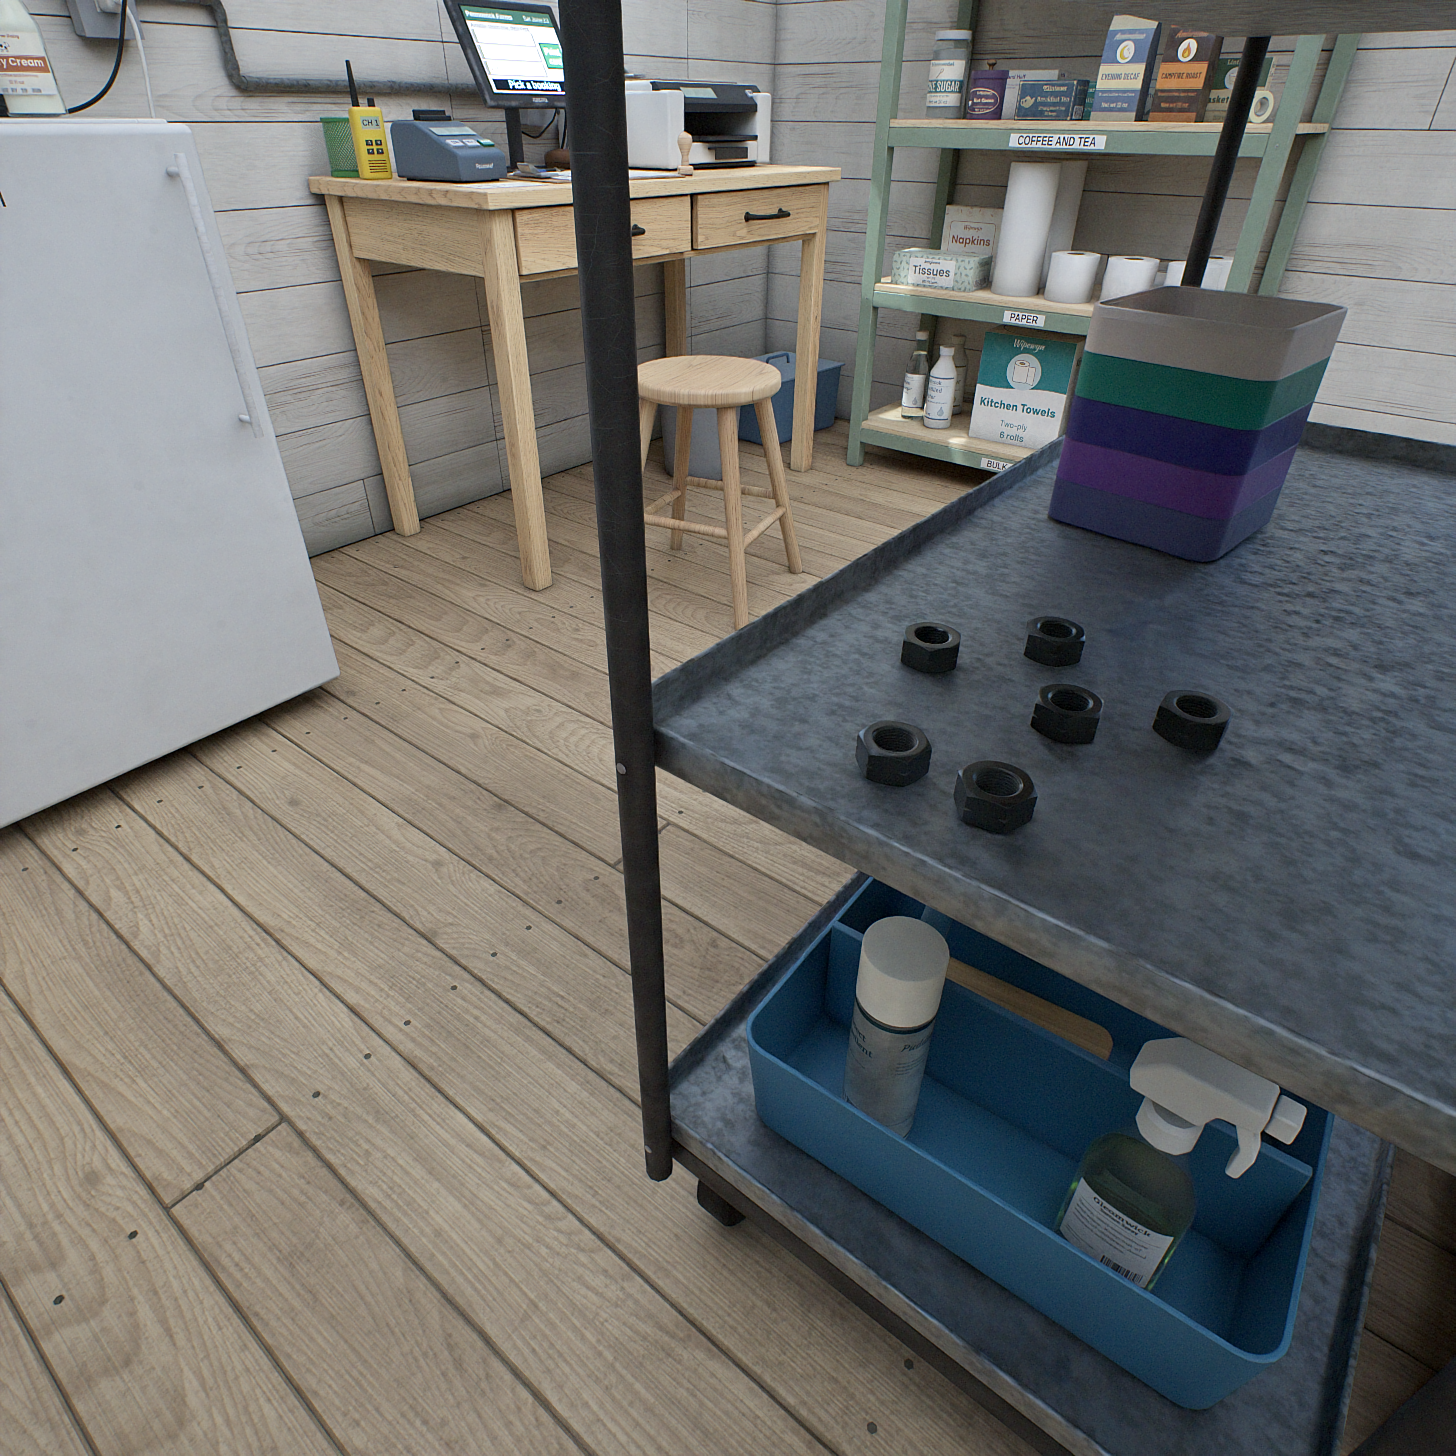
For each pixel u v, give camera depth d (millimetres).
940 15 2348
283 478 1360
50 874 1217
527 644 1751
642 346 2663
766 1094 683
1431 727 537
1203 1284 619
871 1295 622
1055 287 2137
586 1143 905
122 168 1074
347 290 1893
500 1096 948
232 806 1338
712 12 2424
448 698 1589
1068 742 519
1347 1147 707
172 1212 847
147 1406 720
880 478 2561
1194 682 578
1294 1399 568
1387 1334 768
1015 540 768
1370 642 623
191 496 1266
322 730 1504
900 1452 698
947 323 2690
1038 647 591
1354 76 1915
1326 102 1929
